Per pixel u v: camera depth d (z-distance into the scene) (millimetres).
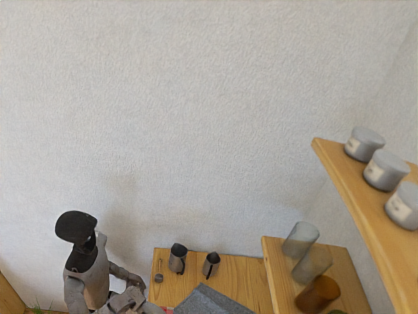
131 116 747
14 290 1833
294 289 629
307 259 682
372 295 600
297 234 1018
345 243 719
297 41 498
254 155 798
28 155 901
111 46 582
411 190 301
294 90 606
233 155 812
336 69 528
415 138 442
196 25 516
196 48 564
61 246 1349
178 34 541
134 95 691
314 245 711
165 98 688
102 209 1097
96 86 678
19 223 1229
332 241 785
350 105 596
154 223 1131
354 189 371
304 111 648
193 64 599
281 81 594
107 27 542
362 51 466
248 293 1102
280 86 606
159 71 627
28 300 1959
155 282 1135
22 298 1942
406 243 309
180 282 1134
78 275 878
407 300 259
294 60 540
